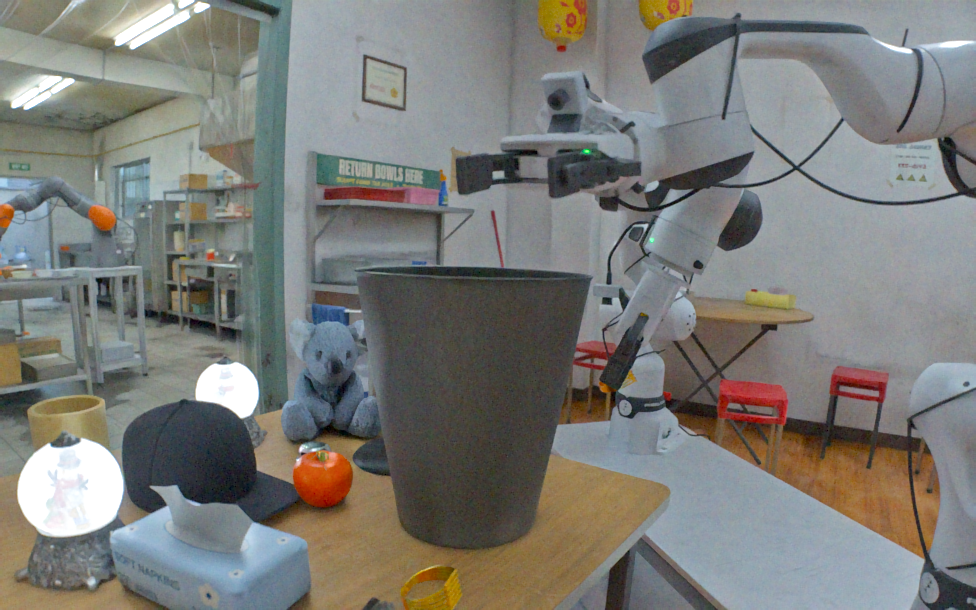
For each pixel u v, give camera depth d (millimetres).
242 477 665
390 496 729
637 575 1383
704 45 527
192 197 6470
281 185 2513
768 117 3111
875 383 2599
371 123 2947
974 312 2637
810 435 3189
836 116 2901
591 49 3495
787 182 3110
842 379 2703
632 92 3542
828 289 3062
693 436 1482
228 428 672
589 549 613
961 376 584
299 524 638
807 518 1014
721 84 539
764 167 3170
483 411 571
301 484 660
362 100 2857
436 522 604
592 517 690
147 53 4838
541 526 665
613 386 779
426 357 565
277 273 2562
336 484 666
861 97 539
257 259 2601
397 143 3135
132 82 4932
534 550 610
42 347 3311
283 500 662
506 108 4005
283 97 2442
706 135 555
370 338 610
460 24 3444
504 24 3849
